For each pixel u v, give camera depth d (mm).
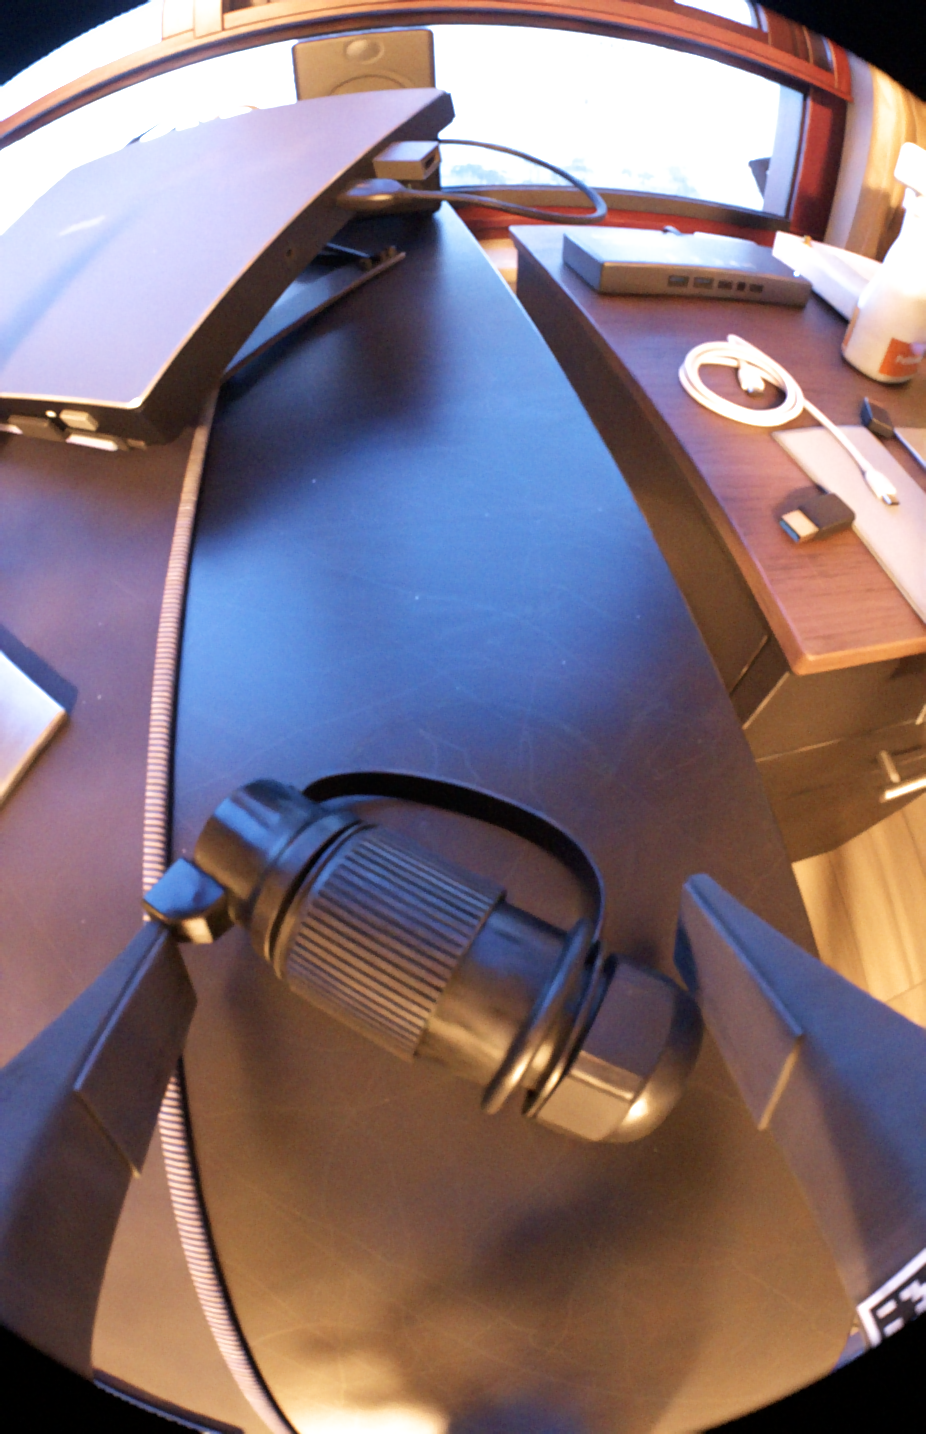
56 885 110
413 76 212
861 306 257
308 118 181
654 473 291
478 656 139
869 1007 55
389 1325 70
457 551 155
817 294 356
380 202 163
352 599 148
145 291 157
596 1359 62
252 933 87
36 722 125
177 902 87
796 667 192
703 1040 97
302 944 81
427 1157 89
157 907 86
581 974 82
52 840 115
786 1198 78
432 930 80
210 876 91
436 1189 85
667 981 80
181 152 196
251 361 213
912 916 766
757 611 217
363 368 204
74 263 179
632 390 274
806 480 230
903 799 551
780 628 197
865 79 223
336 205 167
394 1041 78
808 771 340
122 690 134
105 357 151
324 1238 80
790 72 270
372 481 170
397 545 157
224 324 155
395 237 287
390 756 127
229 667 140
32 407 165
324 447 180
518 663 138
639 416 291
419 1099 94
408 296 238
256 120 192
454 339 214
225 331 157
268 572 154
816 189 477
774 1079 59
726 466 232
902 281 224
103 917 107
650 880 113
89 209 198
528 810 113
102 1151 53
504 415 185
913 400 278
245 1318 68
